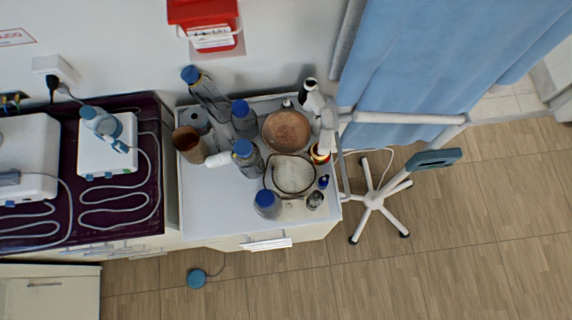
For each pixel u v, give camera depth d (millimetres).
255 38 1013
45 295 1436
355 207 2002
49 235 1092
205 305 1864
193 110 1161
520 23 788
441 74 983
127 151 1106
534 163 2061
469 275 1885
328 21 985
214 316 1847
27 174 1047
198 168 1200
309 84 1187
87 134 1133
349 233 1961
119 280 1908
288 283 1889
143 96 1177
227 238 1236
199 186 1181
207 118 1186
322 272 1902
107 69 1058
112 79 1110
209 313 1852
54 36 898
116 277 1913
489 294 1856
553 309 1830
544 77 2109
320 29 1014
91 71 1057
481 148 2093
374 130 1320
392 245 1938
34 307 1368
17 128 1091
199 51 834
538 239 1934
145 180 1133
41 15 827
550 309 1830
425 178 2045
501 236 1942
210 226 1141
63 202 1122
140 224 1097
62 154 1170
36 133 1085
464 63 919
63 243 1084
